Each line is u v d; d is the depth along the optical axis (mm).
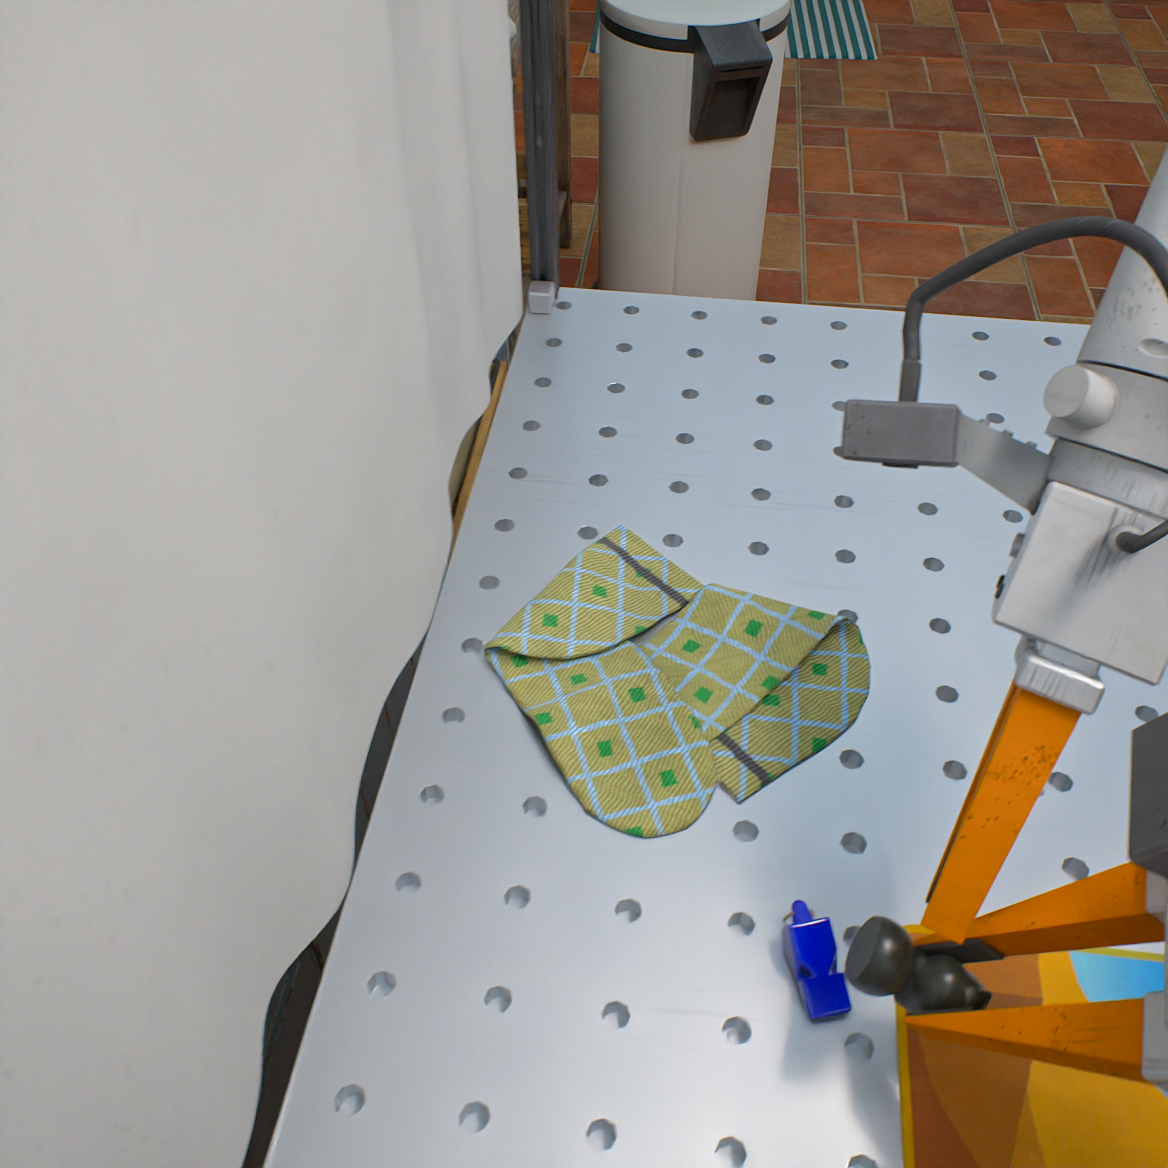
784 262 2388
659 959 530
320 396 484
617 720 613
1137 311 398
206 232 364
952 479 761
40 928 300
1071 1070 493
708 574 701
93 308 298
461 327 742
